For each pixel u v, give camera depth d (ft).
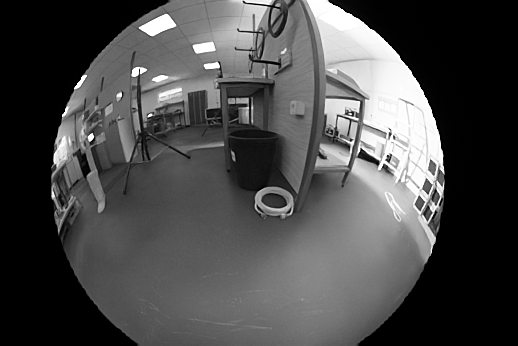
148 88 11.768
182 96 15.553
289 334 0.542
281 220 2.263
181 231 1.982
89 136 3.463
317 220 2.188
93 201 2.131
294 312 0.840
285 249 1.731
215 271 1.421
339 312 0.599
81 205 1.496
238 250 1.747
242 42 5.743
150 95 13.642
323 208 2.461
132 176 3.843
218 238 1.928
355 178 3.611
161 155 5.837
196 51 6.227
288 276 1.334
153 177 3.714
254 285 1.257
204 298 1.038
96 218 1.588
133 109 5.367
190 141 8.053
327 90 2.434
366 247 1.381
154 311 0.602
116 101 3.827
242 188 3.129
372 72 2.829
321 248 1.647
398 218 1.574
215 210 2.500
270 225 2.172
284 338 0.496
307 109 1.591
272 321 0.770
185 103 16.370
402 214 1.605
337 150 6.705
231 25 3.114
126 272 0.940
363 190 2.942
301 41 0.945
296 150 2.191
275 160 3.434
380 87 2.996
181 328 0.525
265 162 2.655
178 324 0.570
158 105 15.232
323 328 0.466
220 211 2.480
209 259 1.581
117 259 1.048
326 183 3.339
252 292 1.167
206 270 1.418
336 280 1.091
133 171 4.272
